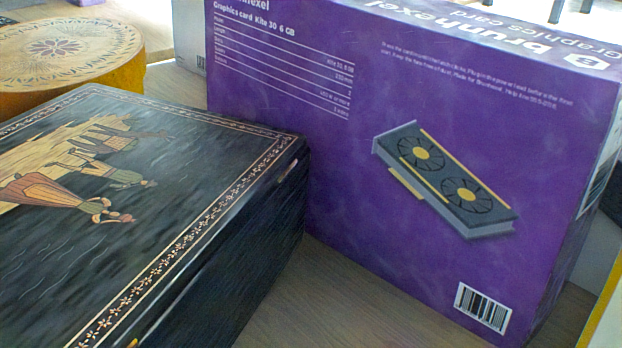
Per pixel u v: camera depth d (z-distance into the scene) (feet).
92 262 0.883
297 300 1.303
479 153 1.081
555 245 1.047
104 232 0.950
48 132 1.236
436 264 1.250
